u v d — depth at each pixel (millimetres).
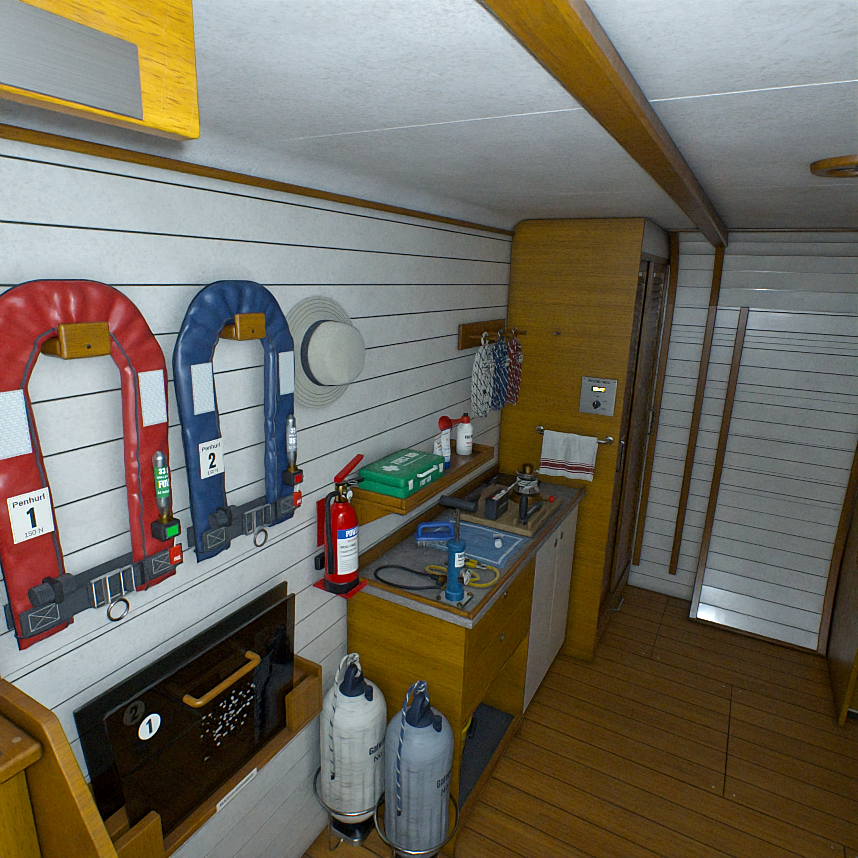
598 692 2624
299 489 1560
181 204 1120
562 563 2557
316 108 902
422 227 1905
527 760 2242
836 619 2835
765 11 531
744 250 2802
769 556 3104
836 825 2002
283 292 1396
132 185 1029
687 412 3190
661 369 3191
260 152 1220
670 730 2413
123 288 1044
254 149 1199
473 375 2261
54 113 887
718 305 3002
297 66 717
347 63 702
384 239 1728
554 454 2628
